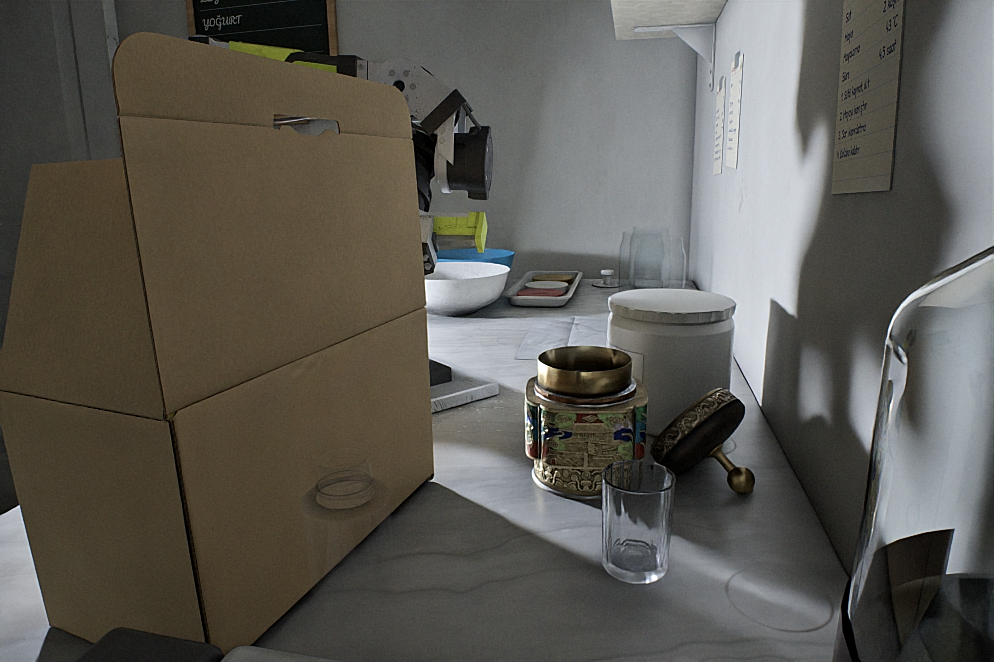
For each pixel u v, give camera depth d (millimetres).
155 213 251
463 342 926
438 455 552
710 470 512
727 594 359
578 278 1335
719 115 1026
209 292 278
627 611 348
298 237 334
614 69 1485
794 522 431
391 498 439
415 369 459
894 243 326
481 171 616
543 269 1635
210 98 276
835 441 411
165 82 254
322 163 351
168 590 286
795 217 533
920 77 297
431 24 1550
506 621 342
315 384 350
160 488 271
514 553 405
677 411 566
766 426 597
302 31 1614
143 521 281
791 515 440
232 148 289
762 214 672
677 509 453
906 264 311
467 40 1541
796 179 532
